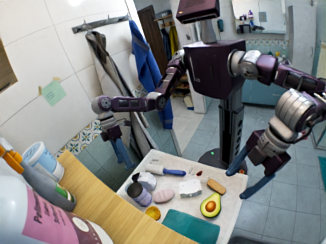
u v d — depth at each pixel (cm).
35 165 26.7
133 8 82.5
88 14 59.3
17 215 6.3
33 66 44.2
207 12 41.9
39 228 7.8
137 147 106.3
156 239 17.6
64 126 62.8
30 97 46.0
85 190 28.9
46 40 45.9
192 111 260.5
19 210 6.8
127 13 74.3
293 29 114.8
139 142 96.5
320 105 16.0
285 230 72.4
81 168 35.8
